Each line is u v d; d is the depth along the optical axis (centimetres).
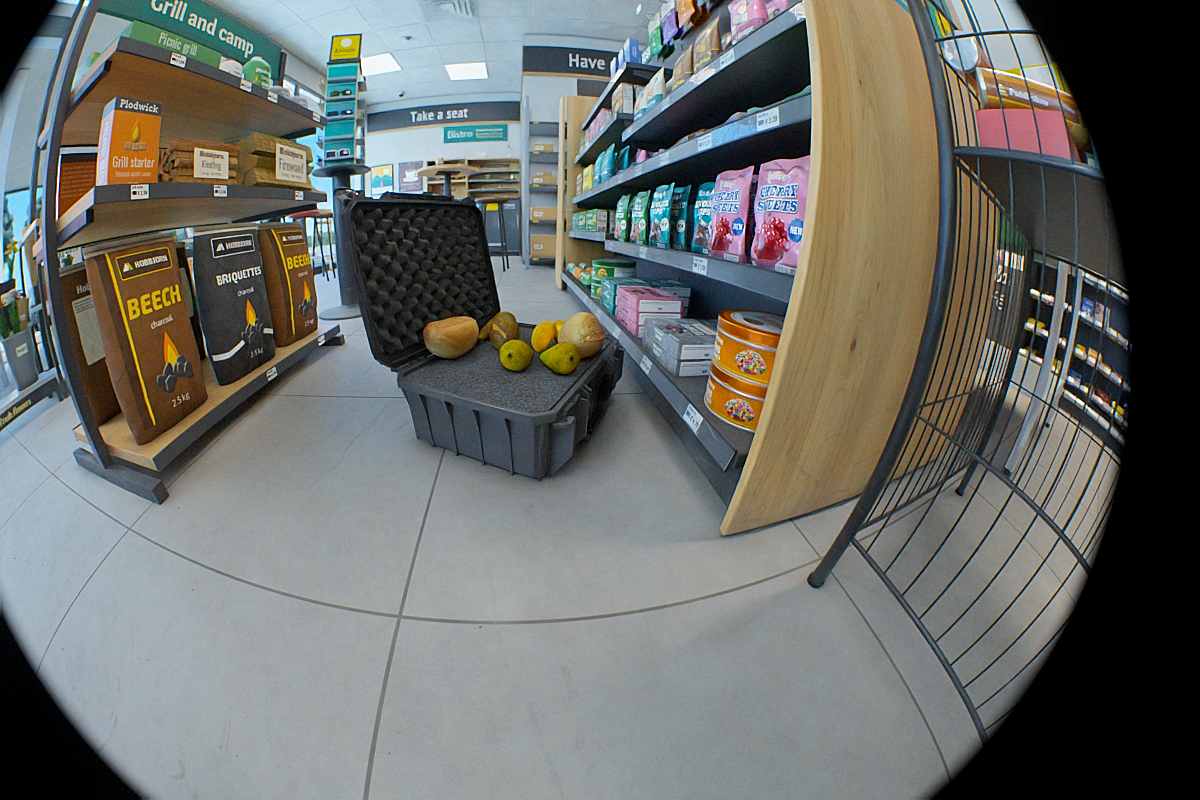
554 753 18.8
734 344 47.6
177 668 15.0
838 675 18.9
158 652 15.1
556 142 360.0
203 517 40.1
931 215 27.6
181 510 39.6
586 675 27.3
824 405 36.5
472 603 36.3
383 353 67.6
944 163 14.6
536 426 54.5
